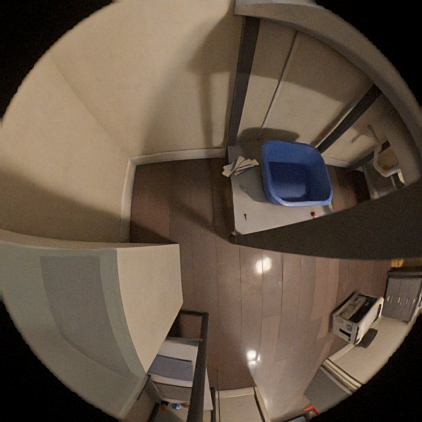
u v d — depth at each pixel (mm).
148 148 793
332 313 692
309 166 649
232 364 626
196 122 630
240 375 585
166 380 355
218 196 893
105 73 242
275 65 298
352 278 751
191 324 716
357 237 64
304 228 137
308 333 666
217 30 179
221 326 715
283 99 460
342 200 899
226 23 149
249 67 281
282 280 780
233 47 247
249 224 637
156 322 354
